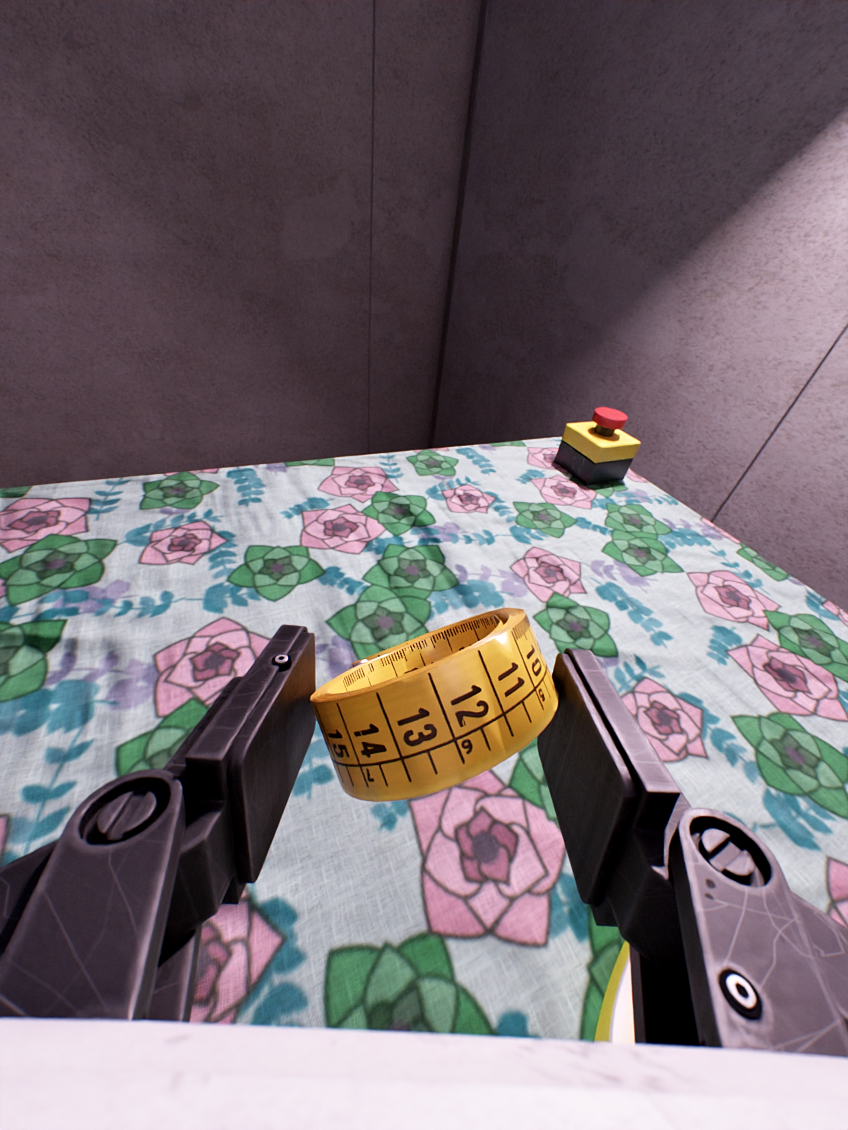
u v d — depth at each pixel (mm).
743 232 572
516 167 939
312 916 175
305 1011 155
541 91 837
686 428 695
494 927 180
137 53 792
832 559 549
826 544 552
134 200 910
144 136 860
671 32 606
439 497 447
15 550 310
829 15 462
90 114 814
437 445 1587
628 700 279
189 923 57
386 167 1054
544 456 564
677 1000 56
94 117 819
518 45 869
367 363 1348
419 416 1554
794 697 300
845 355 501
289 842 194
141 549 328
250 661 264
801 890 206
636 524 458
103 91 804
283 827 198
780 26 499
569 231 839
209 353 1149
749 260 571
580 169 788
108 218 911
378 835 201
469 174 1099
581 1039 158
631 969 62
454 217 1188
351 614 305
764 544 620
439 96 1011
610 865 66
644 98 658
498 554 384
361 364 1342
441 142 1069
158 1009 50
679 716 275
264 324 1160
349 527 385
